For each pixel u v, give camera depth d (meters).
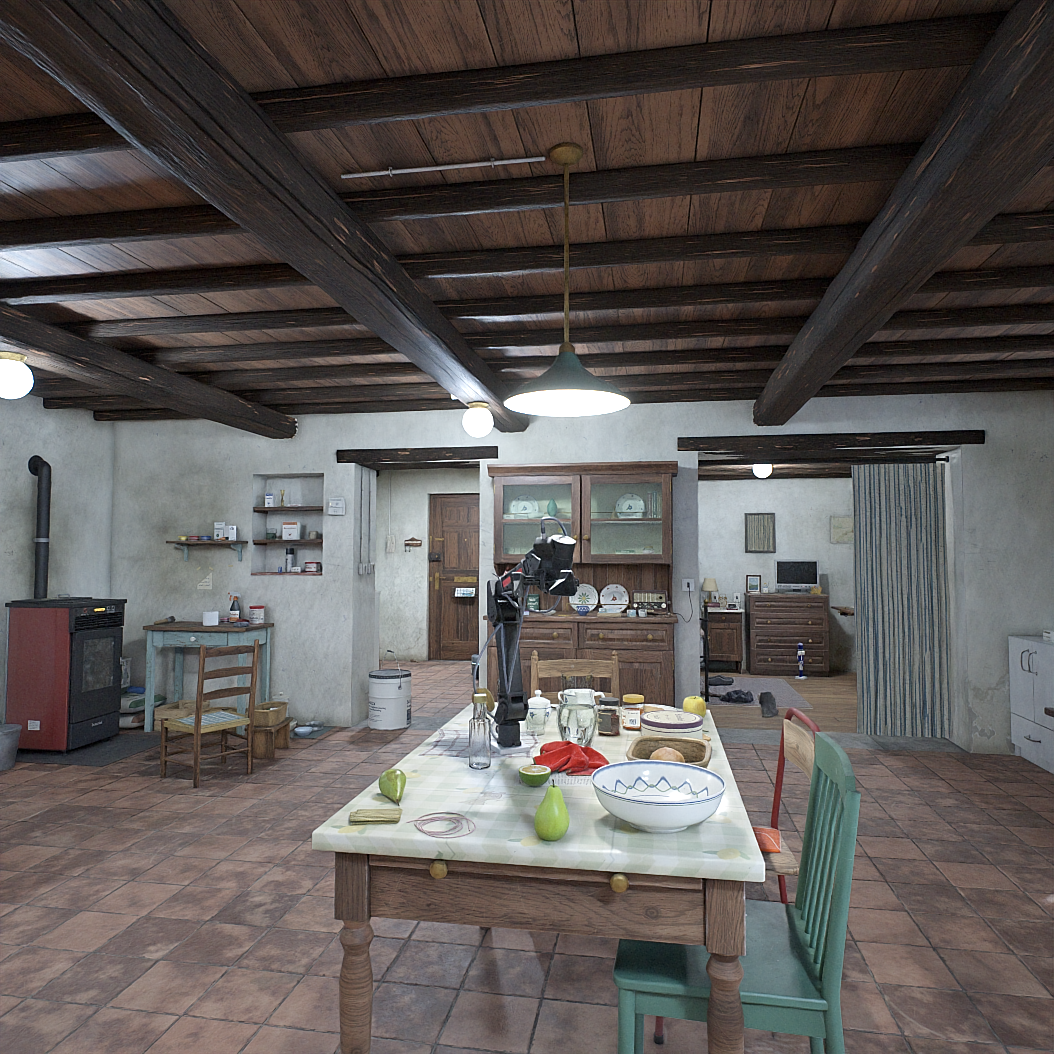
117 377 3.866
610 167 2.168
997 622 4.887
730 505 8.562
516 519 5.167
